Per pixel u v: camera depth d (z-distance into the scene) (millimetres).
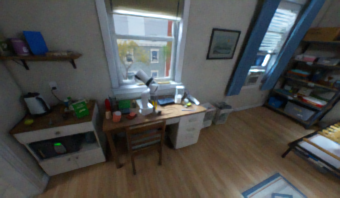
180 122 1563
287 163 1836
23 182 1163
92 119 1303
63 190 1356
